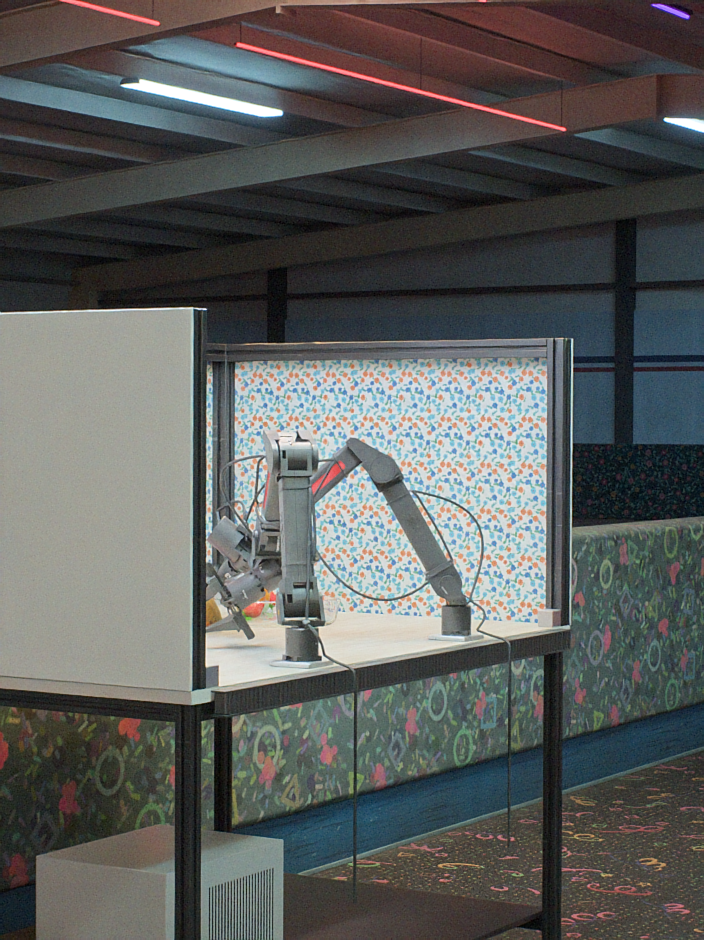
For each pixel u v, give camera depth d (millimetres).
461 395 4804
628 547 7845
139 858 4014
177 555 3494
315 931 4473
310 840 6136
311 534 3881
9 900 5053
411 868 6224
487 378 4770
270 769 5917
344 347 4915
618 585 7778
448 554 4379
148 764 5455
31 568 3654
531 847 6541
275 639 4333
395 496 4317
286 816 6031
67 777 5187
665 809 7197
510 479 4744
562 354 4629
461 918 4597
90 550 3587
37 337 3639
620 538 7786
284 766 5975
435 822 6736
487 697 6959
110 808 5328
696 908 5726
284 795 5977
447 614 4328
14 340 3665
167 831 4281
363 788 6328
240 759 5796
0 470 3686
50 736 5132
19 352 3660
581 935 5417
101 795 5298
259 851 4132
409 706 6544
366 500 4937
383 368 4908
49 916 4020
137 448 3533
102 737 5298
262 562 4181
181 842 3523
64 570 3617
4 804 4997
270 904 4166
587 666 7574
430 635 4337
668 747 8231
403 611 4891
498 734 7026
